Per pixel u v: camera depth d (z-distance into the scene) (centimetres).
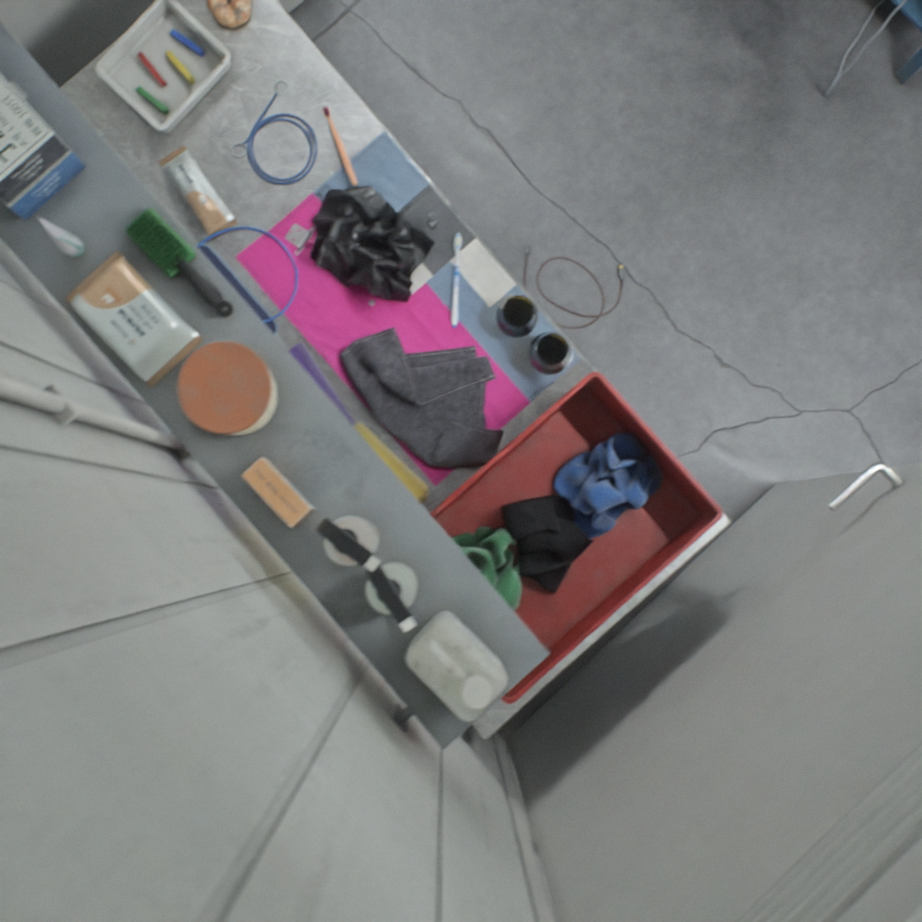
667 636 277.4
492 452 249.6
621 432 250.4
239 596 150.5
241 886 79.8
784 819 146.5
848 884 123.9
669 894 155.0
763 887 136.4
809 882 129.2
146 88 254.3
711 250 335.8
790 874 134.3
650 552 249.0
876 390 333.6
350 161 253.8
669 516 249.4
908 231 336.0
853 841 129.4
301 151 254.0
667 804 182.9
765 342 334.4
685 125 337.6
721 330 334.5
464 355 251.2
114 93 254.7
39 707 72.2
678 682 235.9
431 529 185.8
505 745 318.2
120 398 189.8
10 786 62.0
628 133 337.5
